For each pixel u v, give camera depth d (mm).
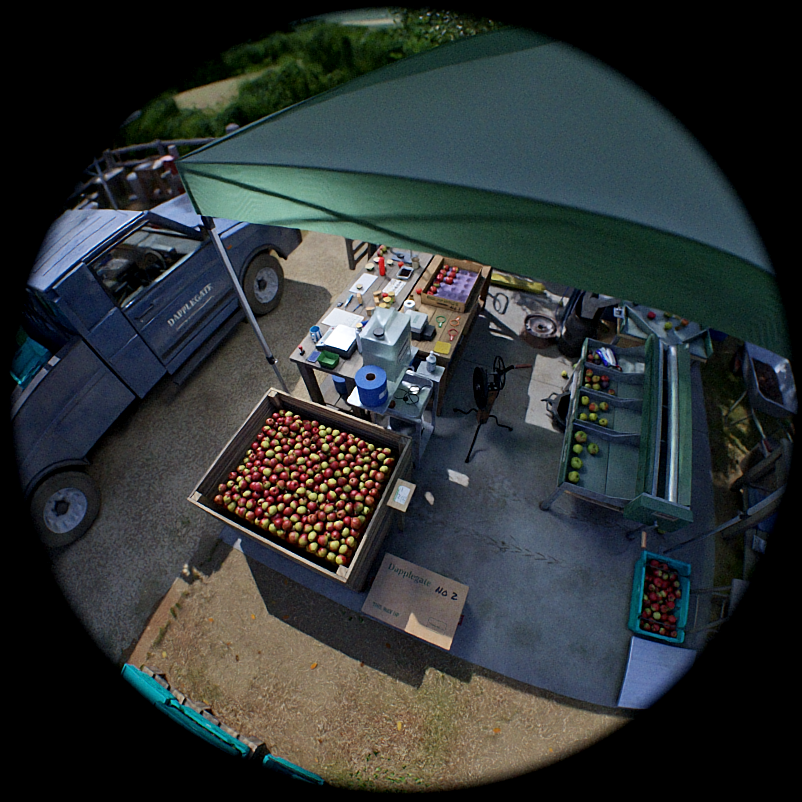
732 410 3308
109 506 2844
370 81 1275
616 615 2291
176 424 3363
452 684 2105
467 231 1205
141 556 2593
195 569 2549
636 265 1047
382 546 2657
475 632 2288
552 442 3158
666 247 962
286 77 6801
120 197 7315
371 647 2252
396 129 1260
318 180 1261
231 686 2082
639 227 955
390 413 2439
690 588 2343
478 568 2544
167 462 3110
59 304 2026
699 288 1006
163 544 2659
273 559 2605
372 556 2342
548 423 3280
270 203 1425
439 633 2066
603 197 1029
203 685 2064
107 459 3128
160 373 3054
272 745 1857
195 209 1620
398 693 2081
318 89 7969
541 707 1986
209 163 1359
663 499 2011
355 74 9222
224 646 2237
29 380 2343
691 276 990
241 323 4232
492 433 3230
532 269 1213
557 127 1131
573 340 3565
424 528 2732
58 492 2383
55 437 2242
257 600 2432
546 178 1086
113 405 2675
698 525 2631
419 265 3351
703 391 3456
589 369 2803
